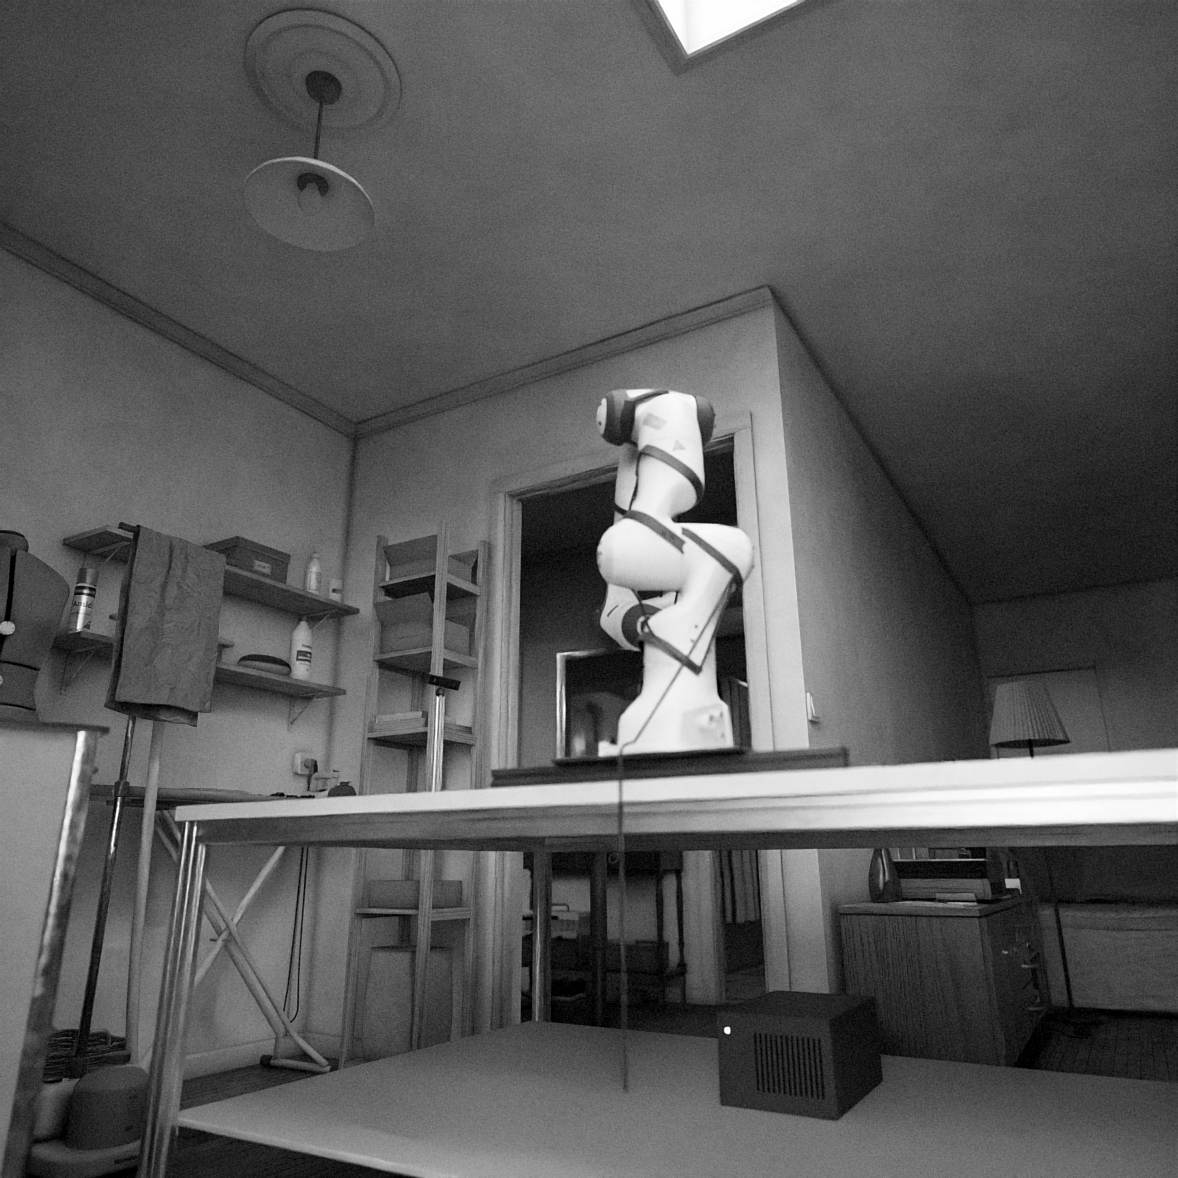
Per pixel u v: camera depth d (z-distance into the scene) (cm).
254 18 210.1
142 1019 279.8
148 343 321.1
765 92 230.4
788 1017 162.4
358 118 235.6
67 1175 188.9
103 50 218.2
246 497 348.3
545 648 553.7
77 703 278.0
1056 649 638.9
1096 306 318.7
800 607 278.2
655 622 137.9
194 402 334.3
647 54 219.6
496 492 351.7
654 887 475.4
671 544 139.6
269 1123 153.5
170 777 301.3
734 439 302.9
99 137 244.2
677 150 249.0
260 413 361.3
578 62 221.7
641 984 465.0
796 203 269.0
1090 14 209.5
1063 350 345.8
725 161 252.9
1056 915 408.2
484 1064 199.3
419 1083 181.8
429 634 312.7
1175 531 532.7
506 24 211.7
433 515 368.1
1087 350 345.8
